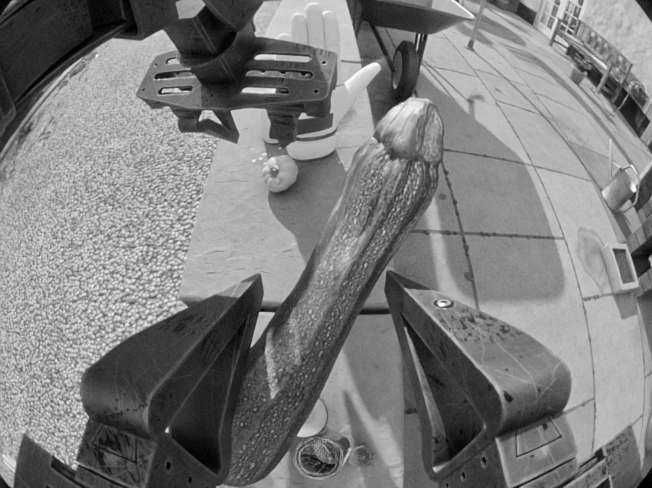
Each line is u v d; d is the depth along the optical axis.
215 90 0.174
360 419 0.267
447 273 0.971
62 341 0.670
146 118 1.191
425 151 0.094
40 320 0.687
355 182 0.099
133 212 0.922
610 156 1.215
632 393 0.668
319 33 0.273
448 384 0.080
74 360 0.649
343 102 0.370
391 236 0.102
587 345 0.825
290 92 0.170
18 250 0.808
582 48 2.407
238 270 0.342
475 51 2.045
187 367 0.057
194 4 0.107
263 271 0.343
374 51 1.770
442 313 0.075
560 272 0.988
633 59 1.579
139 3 0.060
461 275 0.969
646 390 0.647
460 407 0.074
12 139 1.201
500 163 1.270
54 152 1.107
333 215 0.110
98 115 1.241
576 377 0.764
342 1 0.905
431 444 0.069
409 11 1.026
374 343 0.308
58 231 0.868
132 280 0.801
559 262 1.012
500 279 0.965
